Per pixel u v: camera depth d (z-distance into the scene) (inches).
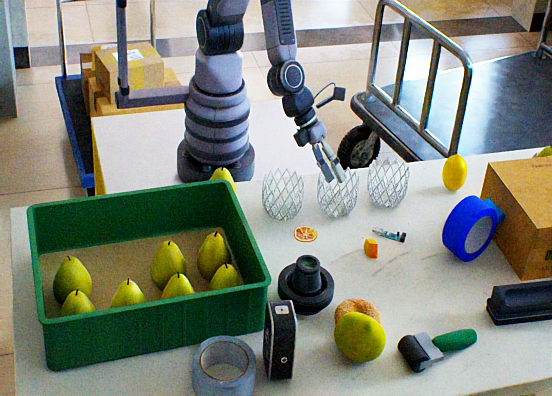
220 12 71.83
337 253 67.25
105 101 119.75
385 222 70.90
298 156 86.73
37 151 135.68
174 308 55.97
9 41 135.99
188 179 81.01
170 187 65.31
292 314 54.30
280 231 68.97
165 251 60.43
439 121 128.04
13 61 148.28
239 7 71.89
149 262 64.41
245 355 55.58
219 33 74.53
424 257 67.61
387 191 71.01
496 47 177.87
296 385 56.13
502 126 128.14
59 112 145.47
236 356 56.56
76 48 164.43
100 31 170.94
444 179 74.31
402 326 61.23
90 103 126.05
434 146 118.20
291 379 56.51
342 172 64.55
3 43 135.01
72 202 63.02
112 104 119.25
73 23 172.95
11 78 138.39
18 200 125.26
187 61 163.38
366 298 63.33
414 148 121.54
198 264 62.51
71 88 138.30
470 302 63.78
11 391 97.06
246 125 80.21
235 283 59.19
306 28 178.75
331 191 69.20
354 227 70.07
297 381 56.41
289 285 63.05
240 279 63.60
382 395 55.97
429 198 74.08
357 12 187.04
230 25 74.80
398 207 72.71
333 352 58.73
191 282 62.96
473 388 57.01
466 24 186.02
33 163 132.99
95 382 55.14
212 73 76.30
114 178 81.47
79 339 54.73
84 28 171.50
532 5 182.73
